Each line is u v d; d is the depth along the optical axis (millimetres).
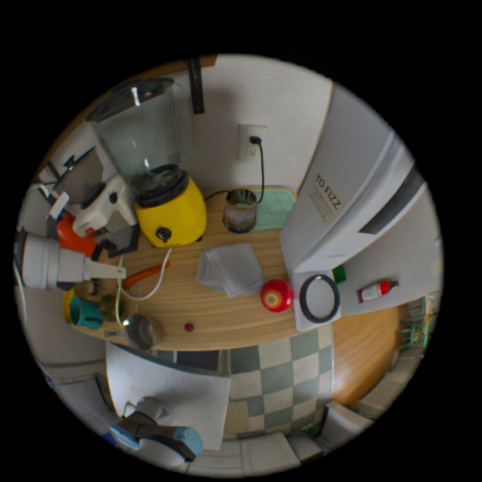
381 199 60
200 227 311
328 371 849
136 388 234
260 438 486
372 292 485
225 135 253
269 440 423
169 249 316
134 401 207
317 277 262
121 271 209
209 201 397
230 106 163
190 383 261
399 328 793
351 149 58
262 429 614
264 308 282
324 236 160
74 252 88
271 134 247
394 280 328
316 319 229
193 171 360
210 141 267
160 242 301
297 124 196
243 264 299
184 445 61
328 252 179
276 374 909
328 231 148
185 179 224
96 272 138
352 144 52
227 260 305
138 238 337
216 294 295
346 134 50
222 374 304
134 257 331
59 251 66
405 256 255
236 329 267
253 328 267
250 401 804
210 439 161
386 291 376
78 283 299
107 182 200
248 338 259
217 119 201
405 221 214
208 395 248
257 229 353
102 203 178
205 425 195
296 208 218
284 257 305
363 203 77
